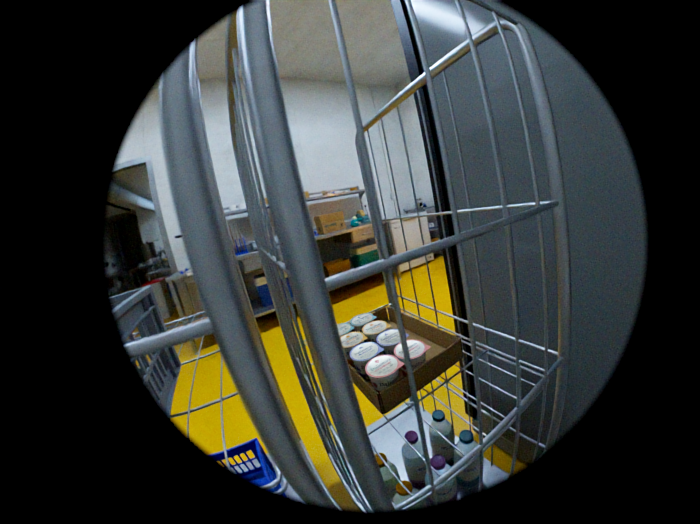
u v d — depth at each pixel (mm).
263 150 148
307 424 1184
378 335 587
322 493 165
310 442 1064
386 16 2348
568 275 374
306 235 159
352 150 3760
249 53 137
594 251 457
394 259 203
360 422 184
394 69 3564
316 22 2241
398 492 462
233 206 2696
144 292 325
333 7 169
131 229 10235
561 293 385
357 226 3007
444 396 1210
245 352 138
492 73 538
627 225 389
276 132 146
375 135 3977
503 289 678
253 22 134
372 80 3793
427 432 856
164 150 119
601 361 470
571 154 450
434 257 4137
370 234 3050
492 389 796
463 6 526
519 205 425
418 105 767
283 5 1864
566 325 389
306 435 1110
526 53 326
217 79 2712
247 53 137
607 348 456
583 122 411
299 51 2672
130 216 8737
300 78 3280
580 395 522
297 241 156
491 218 657
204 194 127
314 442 1061
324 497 166
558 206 360
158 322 358
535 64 324
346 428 178
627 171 365
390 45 2922
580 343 514
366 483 189
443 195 785
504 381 743
